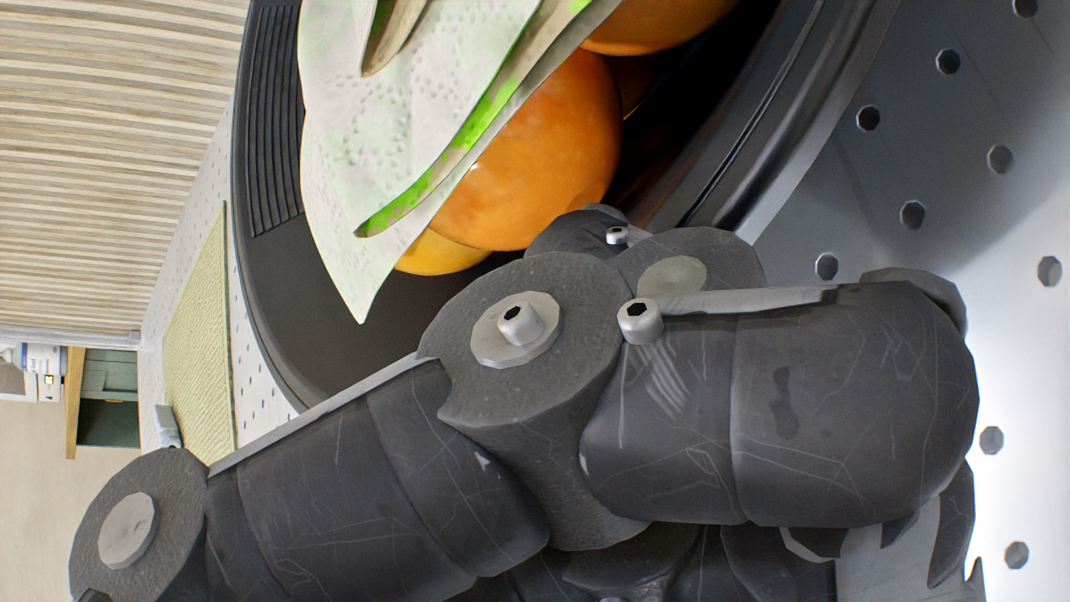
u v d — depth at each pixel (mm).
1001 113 129
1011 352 126
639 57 183
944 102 141
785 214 176
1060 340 117
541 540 51
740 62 154
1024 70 123
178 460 54
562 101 136
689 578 59
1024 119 124
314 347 241
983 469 129
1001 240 130
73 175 689
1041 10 118
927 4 143
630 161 218
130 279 917
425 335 54
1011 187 128
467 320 54
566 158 139
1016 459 122
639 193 168
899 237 150
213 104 662
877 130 155
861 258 158
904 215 151
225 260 598
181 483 52
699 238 84
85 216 762
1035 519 116
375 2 114
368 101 133
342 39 140
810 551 50
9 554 2070
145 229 822
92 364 1348
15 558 2080
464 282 227
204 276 658
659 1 117
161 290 895
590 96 140
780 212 177
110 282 910
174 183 757
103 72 574
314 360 234
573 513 51
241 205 310
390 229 147
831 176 165
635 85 190
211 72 622
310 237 290
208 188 694
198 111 665
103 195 738
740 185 99
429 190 129
